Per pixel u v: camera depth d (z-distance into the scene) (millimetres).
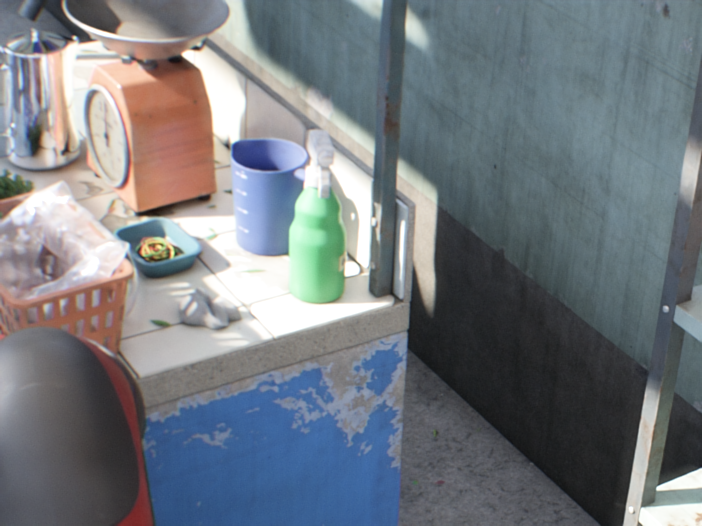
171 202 2202
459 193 3058
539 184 2821
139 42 2004
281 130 2242
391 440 2222
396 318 2098
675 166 2492
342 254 2032
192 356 1907
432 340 3323
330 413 2111
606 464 2909
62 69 2204
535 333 2979
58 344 787
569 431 2981
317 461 2144
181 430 1946
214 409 1965
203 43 2124
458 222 3094
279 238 2127
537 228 2868
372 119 3261
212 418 1971
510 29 2755
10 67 2174
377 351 2108
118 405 797
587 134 2659
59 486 759
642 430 2159
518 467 3111
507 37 2770
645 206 2586
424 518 2934
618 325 2748
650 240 2602
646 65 2477
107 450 779
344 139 3392
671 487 2272
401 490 2996
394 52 1877
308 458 2128
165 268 2045
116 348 1881
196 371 1912
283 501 2140
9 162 2282
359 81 3261
